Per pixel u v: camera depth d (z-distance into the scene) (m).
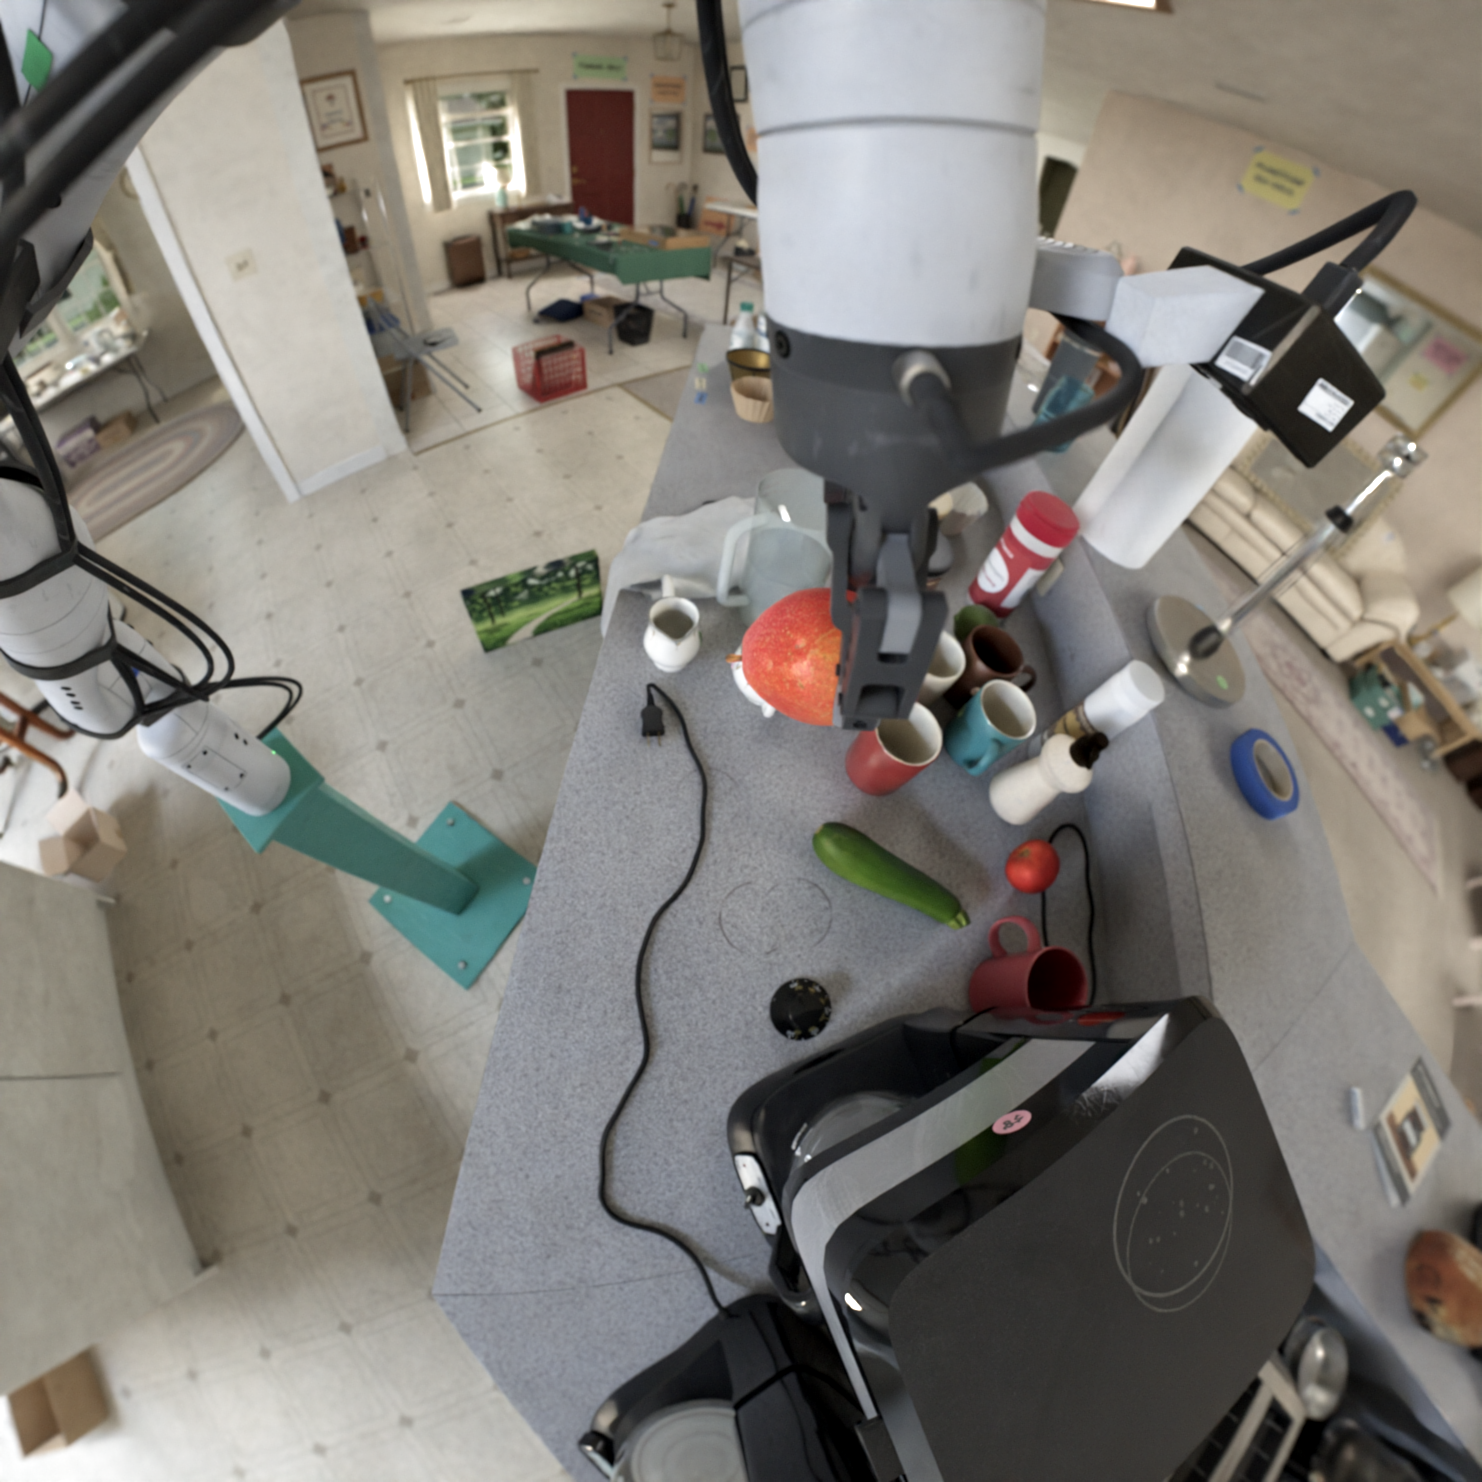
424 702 1.655
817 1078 0.354
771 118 0.075
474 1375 0.558
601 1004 0.430
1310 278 1.340
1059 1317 0.076
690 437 0.951
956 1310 0.088
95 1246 0.401
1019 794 0.488
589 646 1.790
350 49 1.706
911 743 0.544
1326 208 1.029
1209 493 2.256
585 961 0.453
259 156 1.117
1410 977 0.766
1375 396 0.051
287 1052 1.011
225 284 1.405
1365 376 0.050
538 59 2.998
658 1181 0.334
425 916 1.257
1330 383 0.057
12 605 0.157
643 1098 0.380
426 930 1.236
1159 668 0.456
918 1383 0.072
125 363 3.009
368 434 2.347
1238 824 0.341
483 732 1.598
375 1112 0.955
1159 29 0.758
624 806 0.545
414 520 2.189
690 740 0.590
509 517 2.184
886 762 0.484
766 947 0.461
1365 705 1.560
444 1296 0.254
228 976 1.104
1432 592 1.333
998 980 0.381
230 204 1.188
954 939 0.454
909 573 0.133
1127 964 0.386
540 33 2.743
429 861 0.997
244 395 1.786
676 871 0.506
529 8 2.047
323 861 0.688
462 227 4.099
